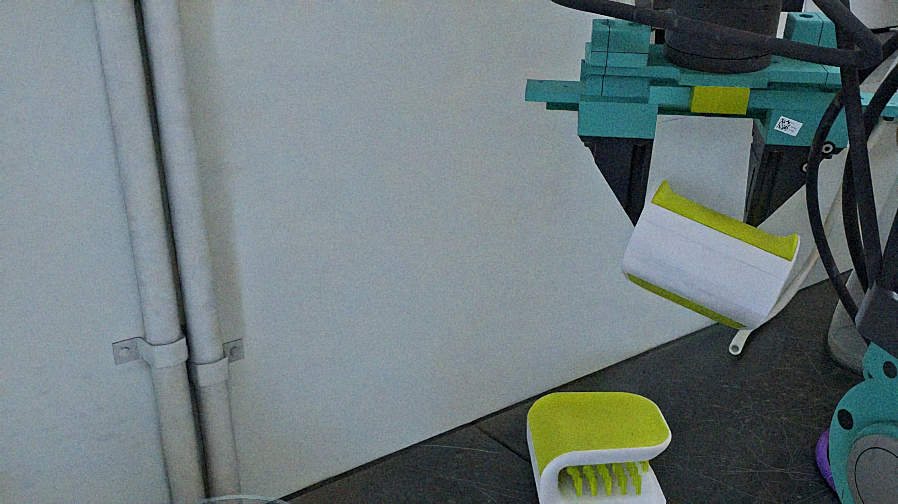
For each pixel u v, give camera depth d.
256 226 0.543
